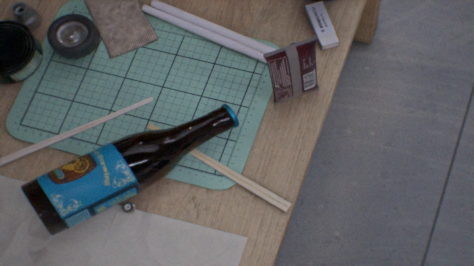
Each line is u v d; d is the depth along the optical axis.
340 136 1.906
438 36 1.974
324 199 1.857
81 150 1.001
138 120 1.009
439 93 1.923
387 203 1.842
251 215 0.959
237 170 0.976
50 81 1.037
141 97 1.019
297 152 0.982
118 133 1.005
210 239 0.952
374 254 1.804
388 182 1.859
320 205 1.853
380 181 1.861
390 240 1.812
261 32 1.041
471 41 1.963
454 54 1.955
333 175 1.875
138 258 0.951
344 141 1.901
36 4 1.082
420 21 1.992
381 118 1.913
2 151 1.013
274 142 0.988
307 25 1.039
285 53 0.864
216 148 0.988
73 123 1.014
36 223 0.976
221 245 0.949
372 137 1.899
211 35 1.027
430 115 1.906
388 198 1.846
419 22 1.991
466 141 1.877
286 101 1.004
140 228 0.964
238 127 0.995
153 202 0.974
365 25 1.887
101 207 0.918
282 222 0.953
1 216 0.983
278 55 0.863
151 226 0.963
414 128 1.898
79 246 0.962
